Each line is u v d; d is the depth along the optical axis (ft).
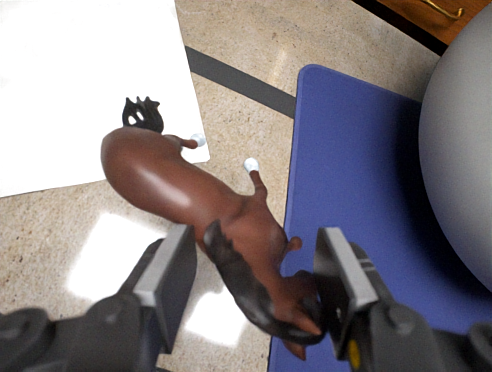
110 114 0.646
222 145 0.737
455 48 0.598
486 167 0.472
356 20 1.019
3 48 0.635
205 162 0.713
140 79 0.714
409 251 0.805
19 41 0.640
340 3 1.019
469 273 0.852
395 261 0.783
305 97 0.838
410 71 1.031
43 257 0.561
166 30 0.731
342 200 0.783
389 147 0.883
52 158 0.592
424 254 0.819
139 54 0.709
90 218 0.606
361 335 0.181
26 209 0.573
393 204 0.831
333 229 0.291
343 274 0.219
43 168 0.579
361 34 1.005
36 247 0.561
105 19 0.693
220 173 0.717
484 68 0.486
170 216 0.326
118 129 0.348
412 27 2.442
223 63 0.802
